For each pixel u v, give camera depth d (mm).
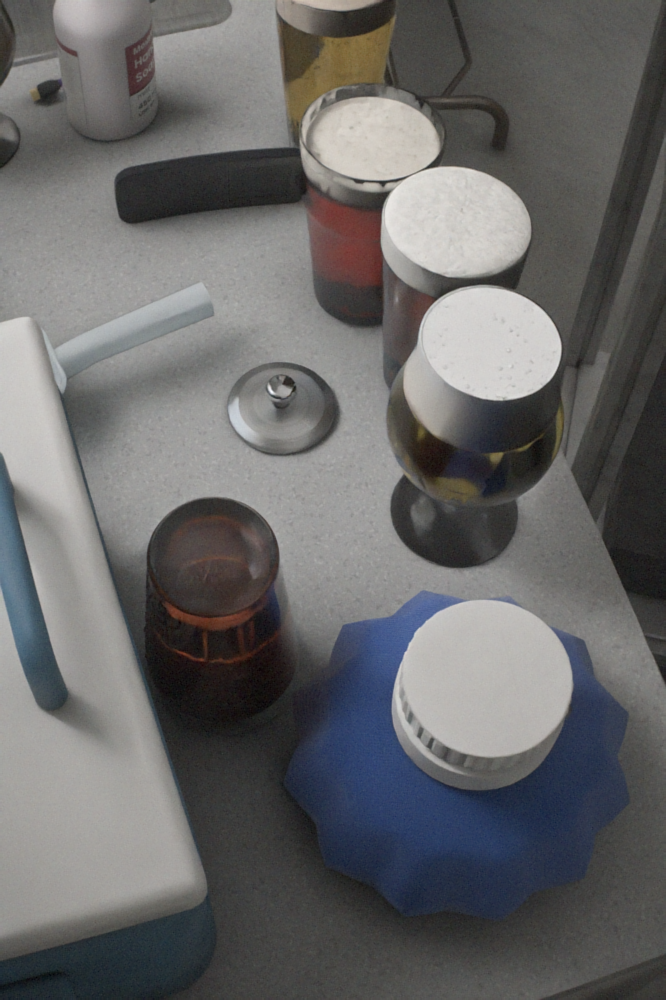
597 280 1661
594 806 639
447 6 2435
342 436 831
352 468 819
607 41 2401
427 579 781
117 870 490
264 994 652
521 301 673
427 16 2416
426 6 2433
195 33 1029
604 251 1613
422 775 614
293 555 787
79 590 552
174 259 902
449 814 610
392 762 621
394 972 660
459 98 2124
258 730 730
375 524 799
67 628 543
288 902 679
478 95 2133
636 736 731
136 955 536
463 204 726
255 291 889
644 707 741
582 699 643
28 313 876
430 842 610
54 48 1012
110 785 508
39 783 507
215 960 661
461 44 2246
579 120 2278
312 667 750
